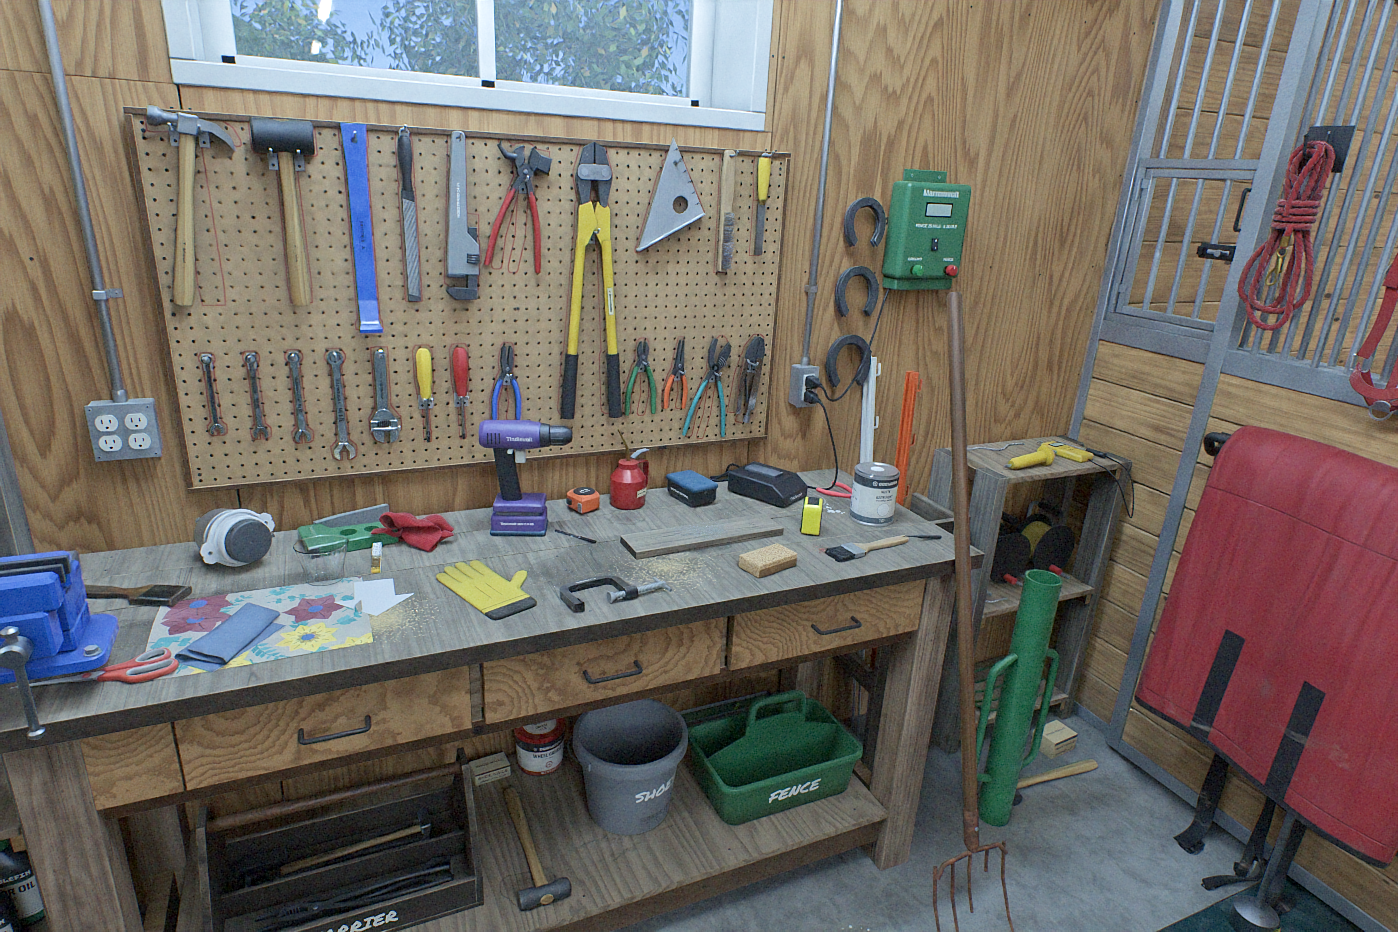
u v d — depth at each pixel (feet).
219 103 4.853
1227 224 8.859
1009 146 7.326
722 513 6.470
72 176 4.609
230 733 4.217
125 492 5.315
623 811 6.232
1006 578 8.275
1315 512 5.986
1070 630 8.853
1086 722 9.069
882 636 6.005
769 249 6.578
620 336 6.293
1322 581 5.923
